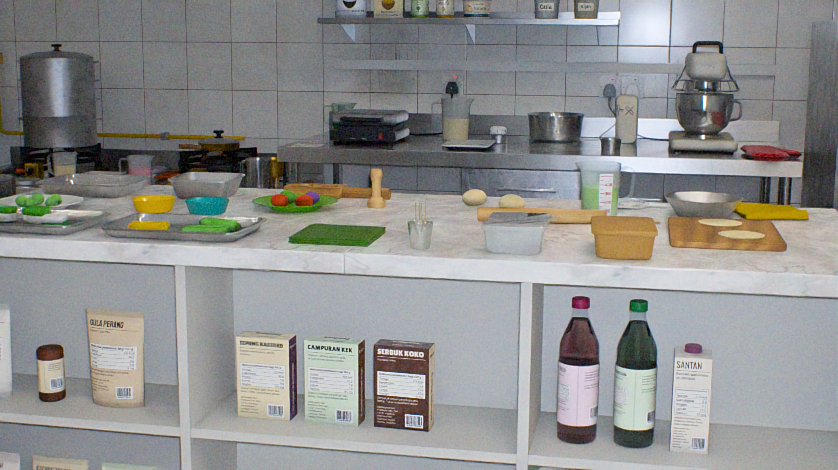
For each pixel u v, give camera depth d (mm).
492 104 4559
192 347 2260
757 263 2035
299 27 4662
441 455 2169
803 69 4301
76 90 4557
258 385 2313
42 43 4899
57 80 4512
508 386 2389
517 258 2066
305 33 4661
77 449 2621
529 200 2781
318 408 2296
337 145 4089
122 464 2432
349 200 2760
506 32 4499
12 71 4949
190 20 4749
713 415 2314
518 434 2129
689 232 2268
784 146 4363
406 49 4590
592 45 4442
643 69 4399
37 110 4533
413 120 4609
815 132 4066
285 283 2449
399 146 4068
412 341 2277
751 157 3711
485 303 2368
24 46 4918
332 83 4674
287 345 2282
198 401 2302
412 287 2394
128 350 2360
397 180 4690
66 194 2786
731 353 2285
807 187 4209
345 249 2140
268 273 2453
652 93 4427
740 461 2106
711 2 4326
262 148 4782
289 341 2284
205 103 4798
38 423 2333
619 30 4412
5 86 4968
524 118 4519
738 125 4361
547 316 2347
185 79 4798
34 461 2476
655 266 2003
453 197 2822
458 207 2662
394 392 2257
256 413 2325
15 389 2498
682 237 2211
